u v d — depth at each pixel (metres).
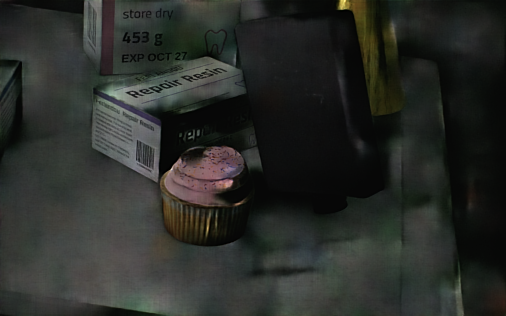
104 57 0.871
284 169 0.684
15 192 0.669
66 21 1.007
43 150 0.732
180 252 0.618
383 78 0.849
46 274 0.582
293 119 0.665
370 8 0.836
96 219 0.646
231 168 0.614
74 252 0.607
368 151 0.635
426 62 0.994
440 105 0.893
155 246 0.622
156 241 0.628
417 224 0.680
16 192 0.669
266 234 0.649
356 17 0.836
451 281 0.616
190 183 0.612
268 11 1.041
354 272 0.616
